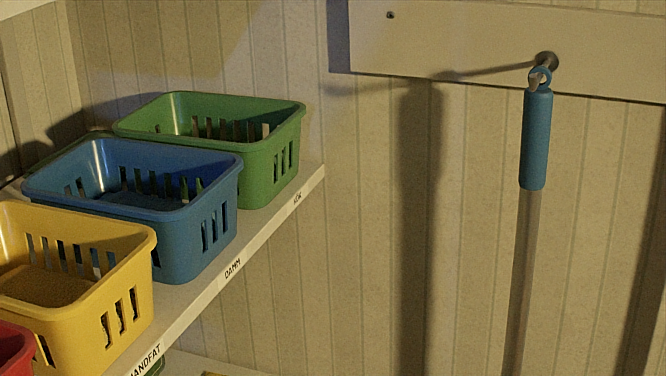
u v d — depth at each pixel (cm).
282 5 87.8
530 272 80.0
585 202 84.2
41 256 69.9
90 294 54.7
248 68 93.3
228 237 76.3
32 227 68.9
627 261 85.3
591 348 92.2
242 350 115.7
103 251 66.3
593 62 75.1
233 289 110.7
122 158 82.0
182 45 95.4
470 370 100.8
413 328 101.3
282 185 87.0
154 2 94.2
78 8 99.1
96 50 101.1
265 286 108.0
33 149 96.4
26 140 94.9
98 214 69.3
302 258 103.2
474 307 96.1
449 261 94.5
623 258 85.3
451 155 88.1
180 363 116.9
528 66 78.0
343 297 103.5
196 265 70.9
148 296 63.6
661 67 72.5
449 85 84.4
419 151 89.4
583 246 86.6
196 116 99.5
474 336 98.1
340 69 88.6
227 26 91.8
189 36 94.5
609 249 85.5
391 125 89.3
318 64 89.4
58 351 55.4
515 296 81.6
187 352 120.9
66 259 68.6
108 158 82.7
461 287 95.5
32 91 96.5
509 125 83.8
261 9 89.0
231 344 116.1
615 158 80.6
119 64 100.6
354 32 83.7
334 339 107.5
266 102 90.7
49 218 67.6
